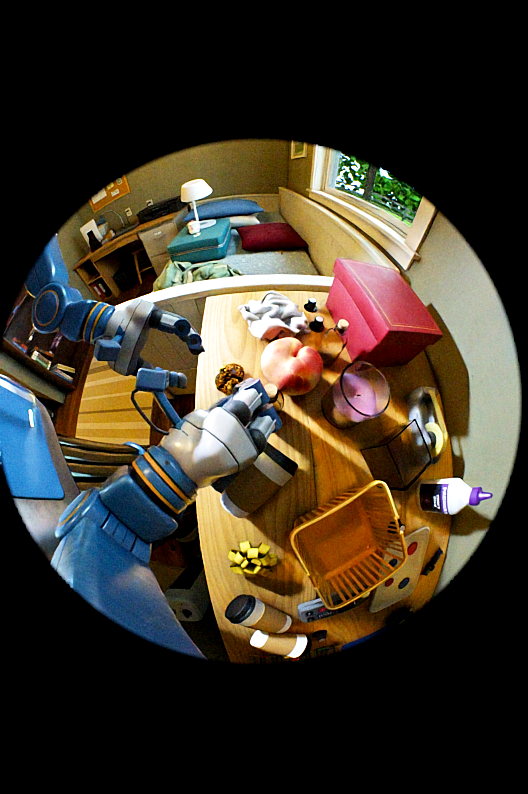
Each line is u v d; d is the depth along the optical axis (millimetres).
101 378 1207
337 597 167
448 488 159
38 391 809
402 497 240
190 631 245
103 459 296
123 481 97
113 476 111
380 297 222
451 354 254
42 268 62
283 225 801
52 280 85
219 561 220
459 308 191
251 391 165
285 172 775
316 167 395
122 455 378
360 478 260
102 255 974
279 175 820
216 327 364
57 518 77
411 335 208
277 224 804
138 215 831
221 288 413
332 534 228
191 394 1138
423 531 202
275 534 237
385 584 169
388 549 204
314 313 373
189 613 271
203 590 396
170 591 342
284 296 374
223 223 784
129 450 433
